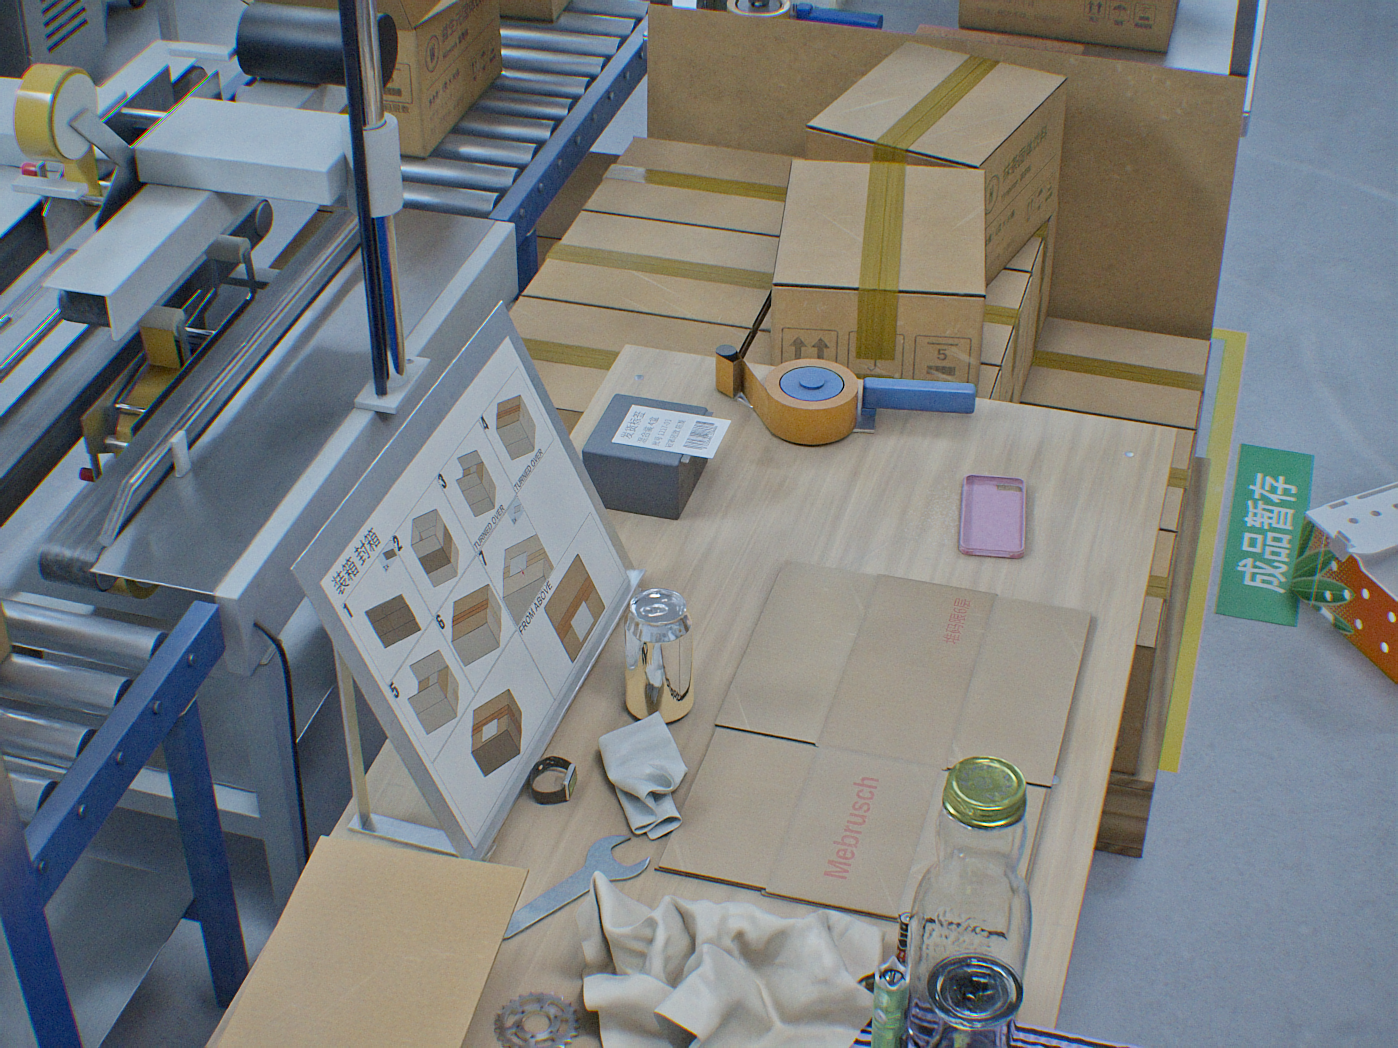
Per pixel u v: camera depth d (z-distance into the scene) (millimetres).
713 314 3019
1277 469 3751
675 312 3024
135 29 5293
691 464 2410
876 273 2669
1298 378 3992
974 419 2561
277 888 2776
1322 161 4716
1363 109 4938
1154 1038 2730
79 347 2885
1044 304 3371
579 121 3448
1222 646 3363
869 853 1974
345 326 2932
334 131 2639
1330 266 4335
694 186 3328
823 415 2485
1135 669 2813
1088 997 2787
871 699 2146
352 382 2819
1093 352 3364
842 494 2438
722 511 2412
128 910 2585
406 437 1981
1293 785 3108
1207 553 3556
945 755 2081
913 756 2079
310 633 2998
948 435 2534
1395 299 4232
